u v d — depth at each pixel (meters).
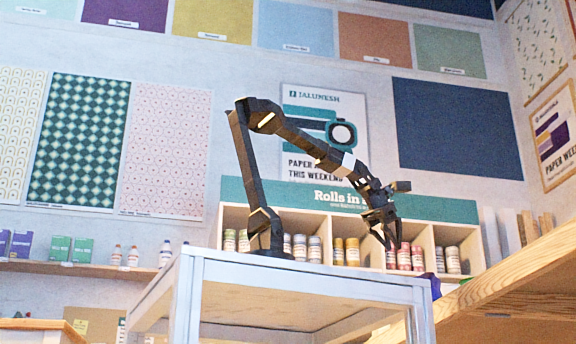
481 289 1.097
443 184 4.366
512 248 3.925
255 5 4.723
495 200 4.383
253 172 1.381
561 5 4.333
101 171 3.816
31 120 3.864
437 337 1.565
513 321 1.412
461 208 3.643
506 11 5.062
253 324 1.449
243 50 4.480
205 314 1.367
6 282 3.429
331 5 4.893
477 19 5.127
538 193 4.384
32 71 4.019
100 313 3.455
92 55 4.209
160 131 4.030
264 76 4.445
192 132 4.078
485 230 3.954
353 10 4.921
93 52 4.221
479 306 1.137
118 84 4.117
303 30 4.715
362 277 1.126
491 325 1.447
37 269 3.413
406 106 4.605
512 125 4.749
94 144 3.886
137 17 4.432
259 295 1.227
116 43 4.294
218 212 3.339
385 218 1.519
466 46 5.016
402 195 3.594
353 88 4.572
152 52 4.327
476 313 1.183
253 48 4.535
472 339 1.586
